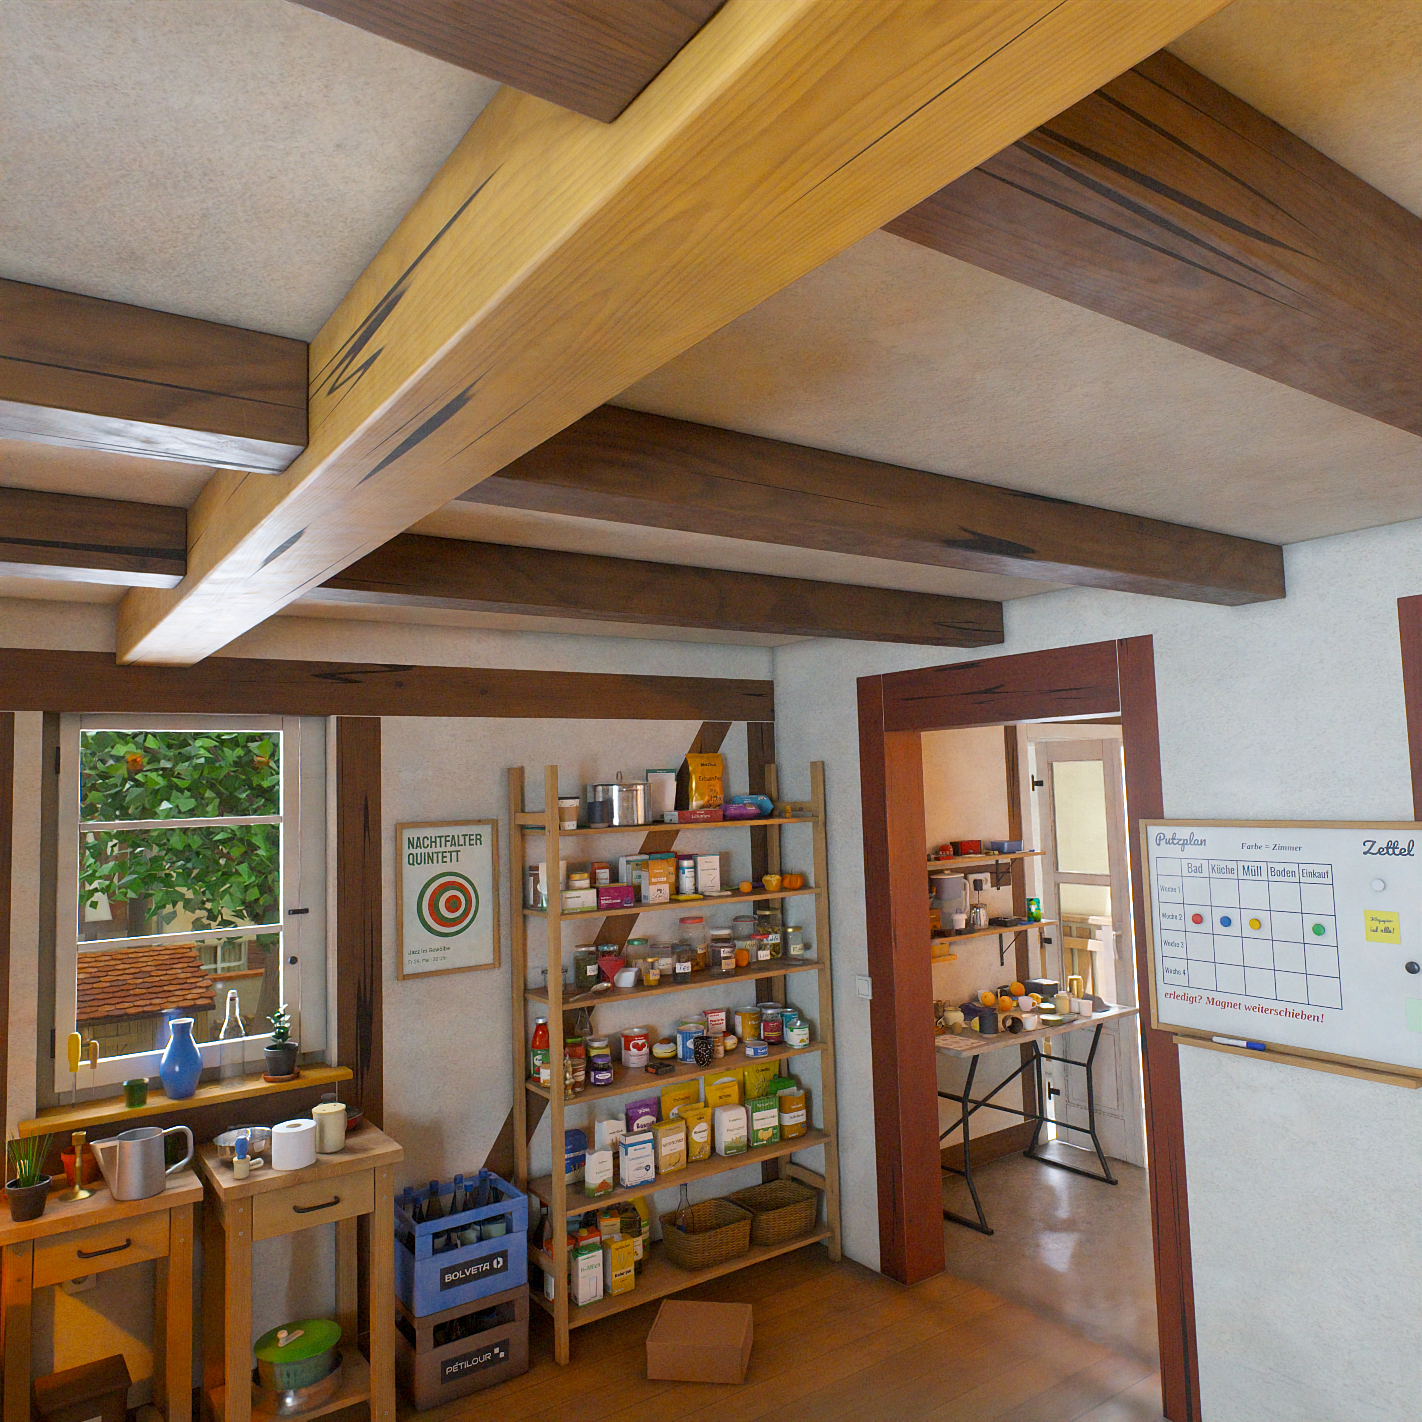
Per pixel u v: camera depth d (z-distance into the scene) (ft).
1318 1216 8.766
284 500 4.778
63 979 9.896
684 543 8.360
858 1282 12.695
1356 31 2.770
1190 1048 9.707
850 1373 10.746
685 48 2.107
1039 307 4.343
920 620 10.801
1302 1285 8.859
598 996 11.781
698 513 5.680
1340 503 7.712
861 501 6.238
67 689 9.932
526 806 12.529
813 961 13.673
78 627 10.028
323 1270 10.824
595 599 8.625
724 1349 10.652
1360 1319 8.489
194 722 10.714
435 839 11.834
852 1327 11.651
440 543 7.898
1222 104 2.955
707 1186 13.554
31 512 6.412
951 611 11.080
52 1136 9.587
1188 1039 9.456
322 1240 10.841
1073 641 10.821
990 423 5.746
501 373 3.373
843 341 4.621
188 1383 9.181
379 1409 9.729
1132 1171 15.979
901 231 2.826
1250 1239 9.223
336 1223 10.849
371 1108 11.222
